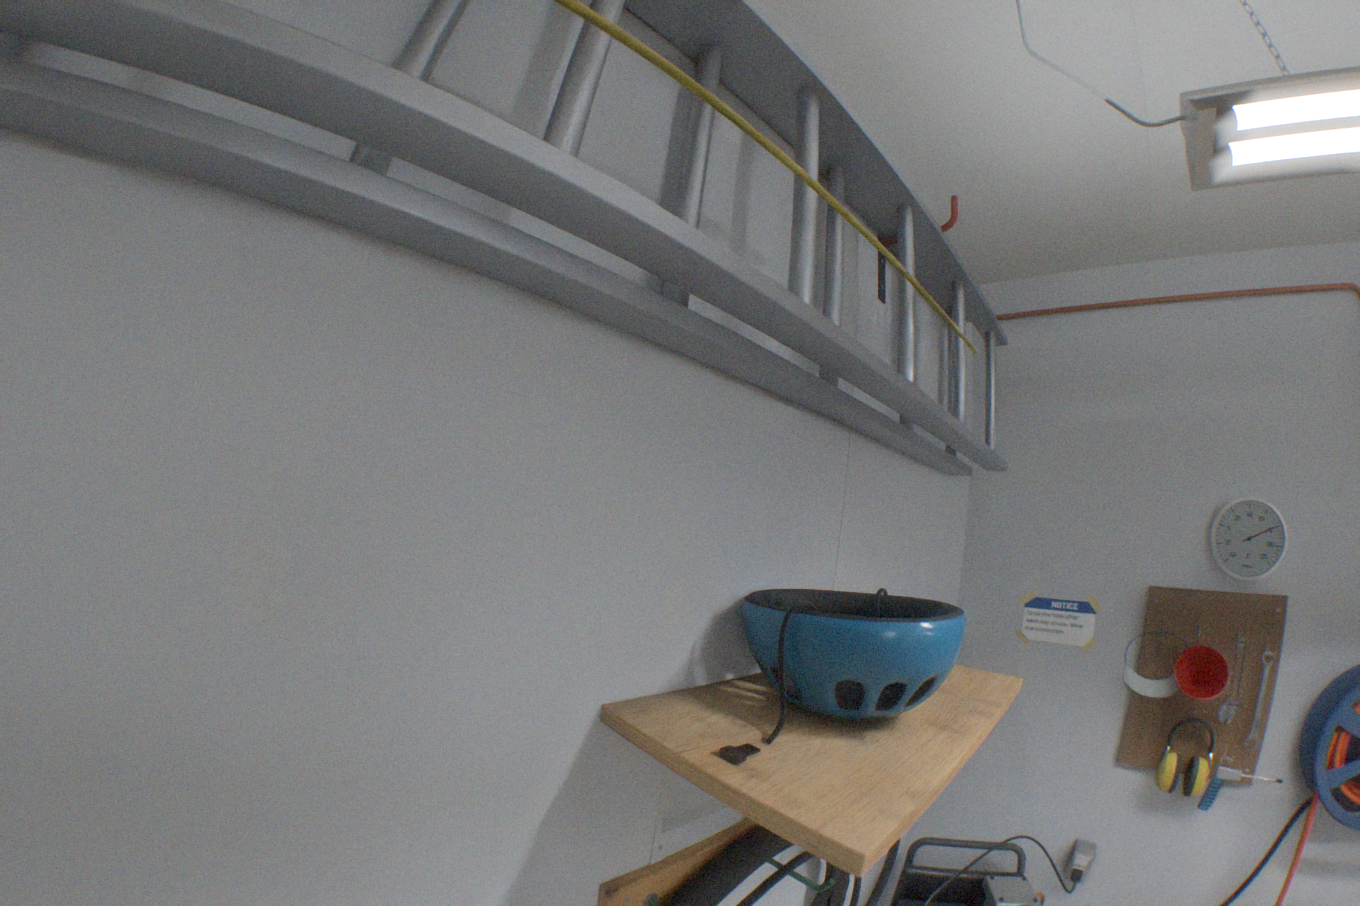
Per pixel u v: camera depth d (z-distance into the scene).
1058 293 1.180
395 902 0.307
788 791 0.327
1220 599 0.735
